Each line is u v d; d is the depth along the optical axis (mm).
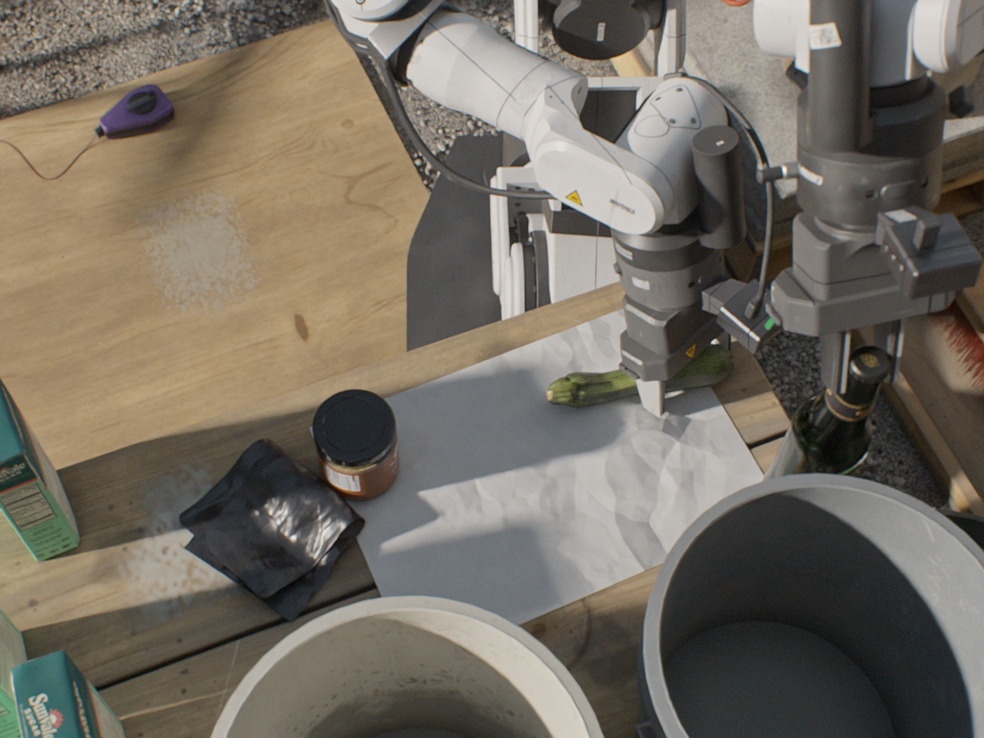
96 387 2131
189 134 2382
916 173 811
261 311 2206
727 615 1108
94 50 2474
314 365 2158
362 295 2225
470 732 1062
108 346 2168
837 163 813
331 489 1156
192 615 1125
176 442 1203
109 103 2412
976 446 2097
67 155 2353
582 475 1195
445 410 1224
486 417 1221
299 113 2410
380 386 1235
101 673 1100
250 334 2184
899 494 928
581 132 1012
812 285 868
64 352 2161
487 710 1003
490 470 1195
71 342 2170
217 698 1092
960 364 2169
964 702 954
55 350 2162
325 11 2543
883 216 812
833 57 753
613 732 1085
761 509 945
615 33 1420
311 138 2383
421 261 2054
